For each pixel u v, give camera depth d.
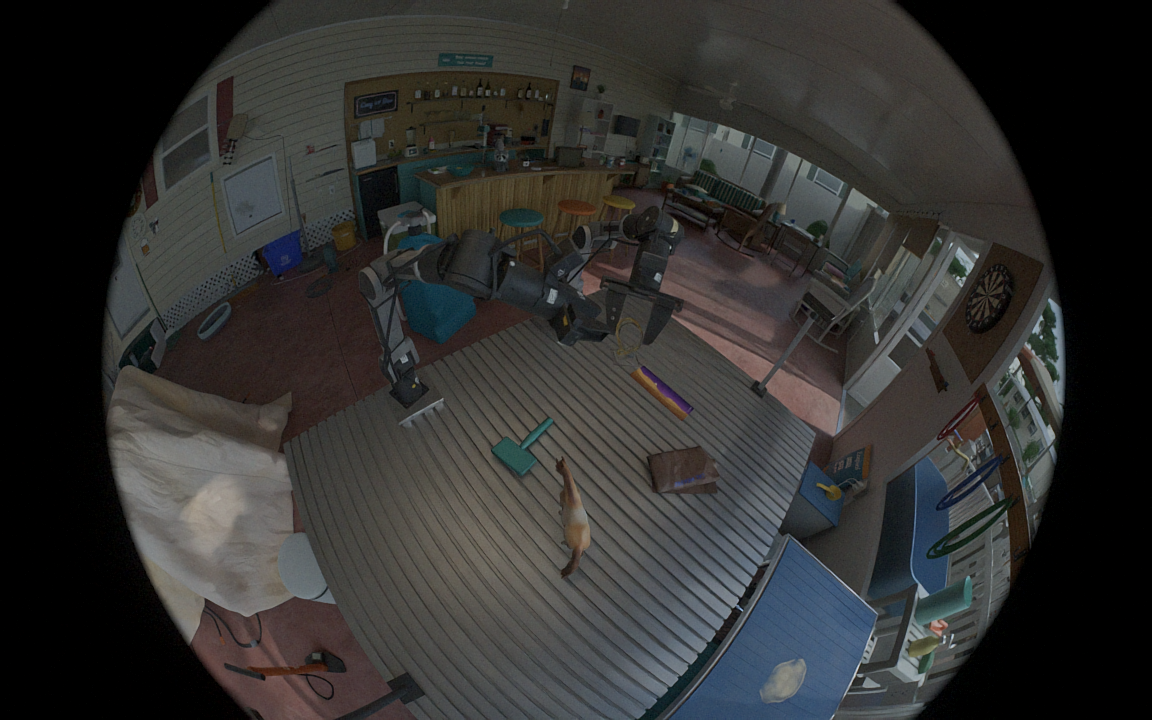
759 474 0.789
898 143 1.100
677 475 0.731
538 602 0.500
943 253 1.175
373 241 2.909
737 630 0.476
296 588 0.530
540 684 0.379
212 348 1.412
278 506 0.950
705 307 2.927
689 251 3.918
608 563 0.581
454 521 0.584
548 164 2.594
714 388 1.004
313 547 0.434
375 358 1.804
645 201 5.407
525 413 0.815
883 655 0.656
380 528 0.534
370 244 2.854
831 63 0.780
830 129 2.287
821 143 3.464
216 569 0.403
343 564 0.439
